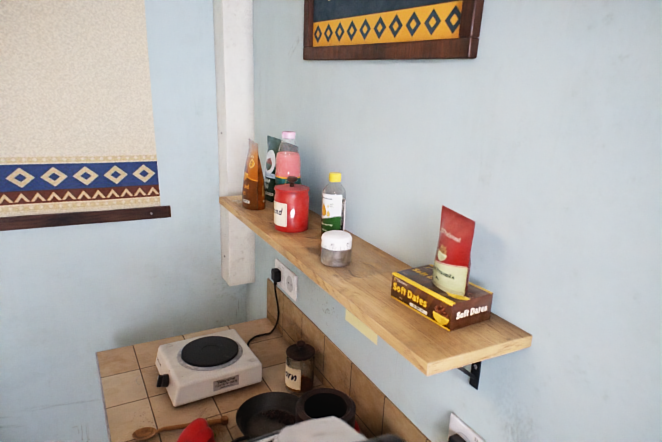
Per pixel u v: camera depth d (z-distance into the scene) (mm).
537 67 713
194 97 1733
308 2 1256
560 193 699
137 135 1678
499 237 803
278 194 1179
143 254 1796
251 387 1417
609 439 676
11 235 1593
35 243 1629
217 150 1819
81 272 1717
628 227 622
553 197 710
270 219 1296
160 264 1835
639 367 630
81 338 1777
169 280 1867
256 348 1614
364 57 1059
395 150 1027
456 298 765
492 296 794
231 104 1689
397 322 778
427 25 897
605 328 662
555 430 750
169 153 1744
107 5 1544
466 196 859
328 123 1270
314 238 1161
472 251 859
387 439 367
